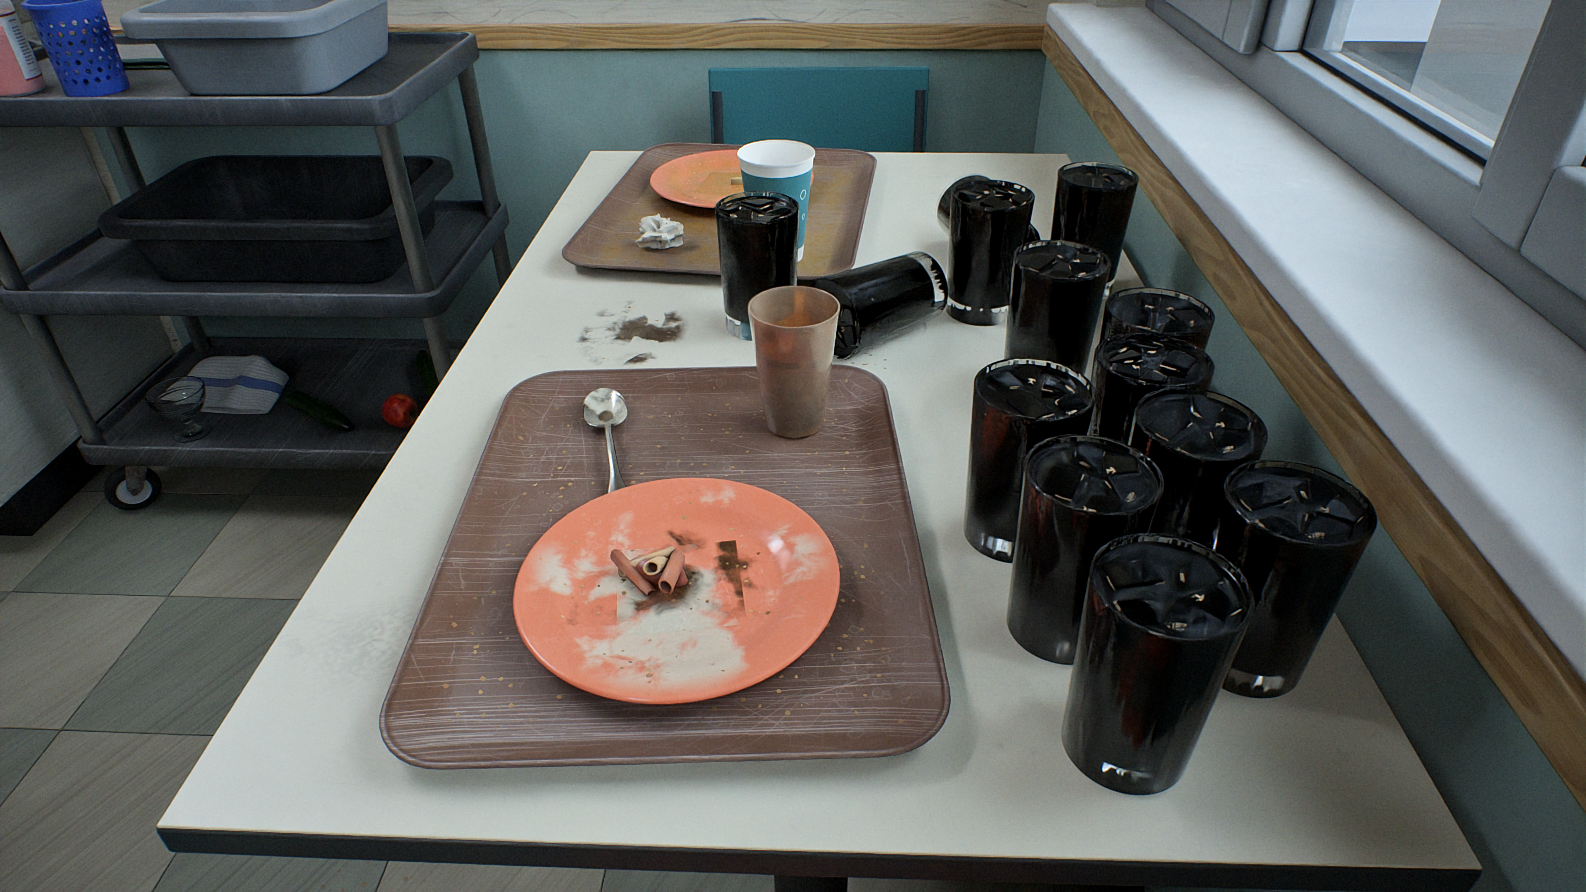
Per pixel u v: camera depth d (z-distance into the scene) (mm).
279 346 2218
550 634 647
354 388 2067
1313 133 971
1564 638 440
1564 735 501
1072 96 1621
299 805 563
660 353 996
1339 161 915
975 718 611
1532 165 633
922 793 567
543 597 676
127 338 2148
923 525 767
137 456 1865
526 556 736
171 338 2286
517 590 677
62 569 1839
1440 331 639
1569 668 510
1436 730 627
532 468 829
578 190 1385
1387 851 533
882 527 756
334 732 606
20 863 1338
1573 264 596
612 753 574
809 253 1191
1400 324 647
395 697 606
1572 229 597
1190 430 645
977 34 1808
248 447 1889
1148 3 1491
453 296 1717
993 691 629
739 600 685
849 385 922
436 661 642
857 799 564
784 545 724
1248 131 992
